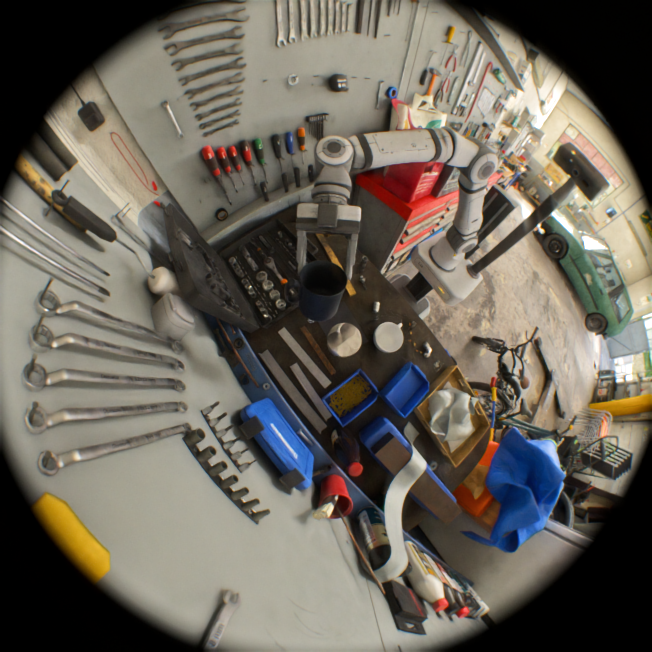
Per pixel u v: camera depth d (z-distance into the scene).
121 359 0.136
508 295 1.697
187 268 0.288
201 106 0.226
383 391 0.546
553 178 1.828
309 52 0.190
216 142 0.354
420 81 0.360
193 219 0.535
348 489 0.365
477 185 0.287
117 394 0.108
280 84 0.274
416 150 0.218
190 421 0.195
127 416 0.106
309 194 0.846
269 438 0.280
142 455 0.095
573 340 1.516
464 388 0.553
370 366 0.602
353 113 0.482
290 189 0.676
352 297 0.675
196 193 0.461
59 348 0.057
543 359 1.365
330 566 0.138
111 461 0.062
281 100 0.330
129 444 0.082
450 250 0.632
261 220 0.807
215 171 0.424
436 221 1.115
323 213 0.251
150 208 0.390
